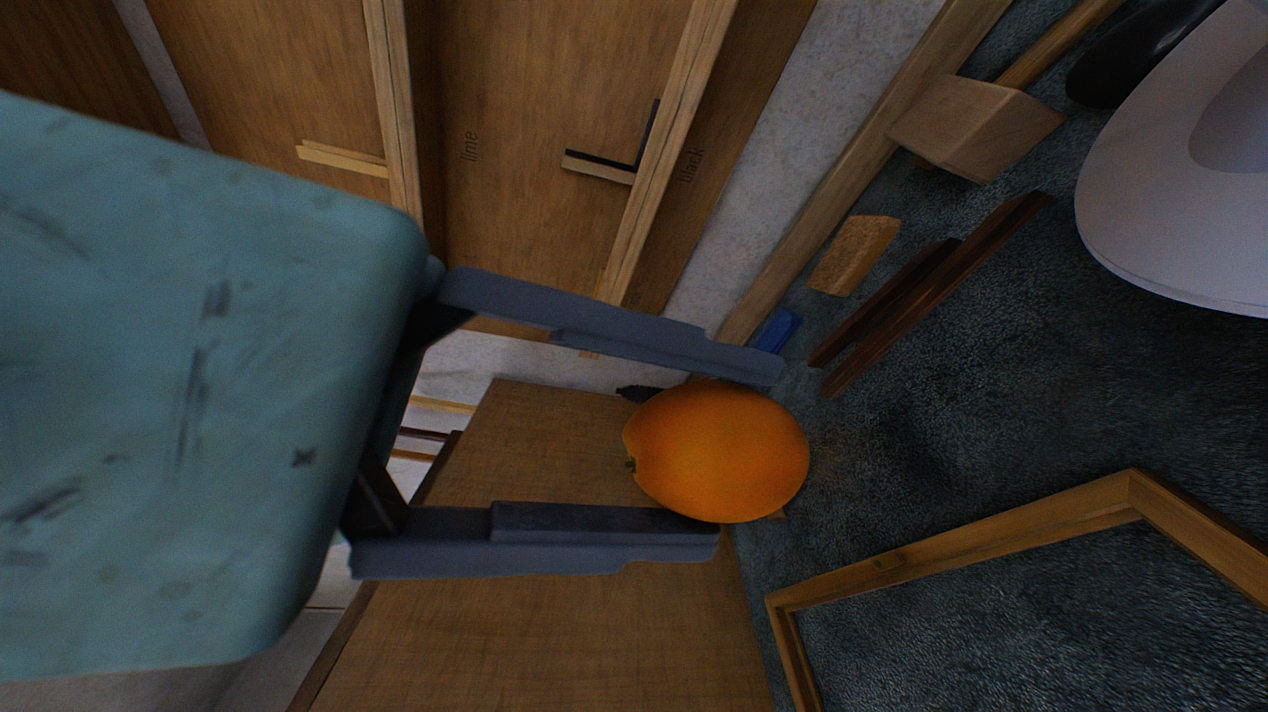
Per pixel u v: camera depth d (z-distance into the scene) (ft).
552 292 0.237
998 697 0.709
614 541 0.280
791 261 1.735
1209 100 0.345
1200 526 0.518
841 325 1.312
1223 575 0.510
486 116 1.361
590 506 0.320
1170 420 0.604
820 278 1.474
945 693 0.789
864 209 1.465
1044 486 0.729
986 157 0.933
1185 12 0.644
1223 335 0.578
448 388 2.635
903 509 0.985
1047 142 0.895
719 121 1.377
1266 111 0.299
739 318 1.995
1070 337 0.754
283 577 0.168
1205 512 0.527
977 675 0.747
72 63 1.118
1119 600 0.603
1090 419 0.693
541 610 1.375
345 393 0.167
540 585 1.446
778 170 1.555
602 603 1.445
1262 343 0.543
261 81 1.280
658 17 1.165
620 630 1.382
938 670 0.812
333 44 1.209
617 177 1.396
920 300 1.039
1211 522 0.512
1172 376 0.614
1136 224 0.386
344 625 1.204
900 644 0.901
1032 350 0.809
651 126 1.304
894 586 0.952
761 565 1.468
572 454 2.042
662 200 1.595
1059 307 0.784
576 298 0.243
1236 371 0.558
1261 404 0.530
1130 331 0.675
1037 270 0.841
